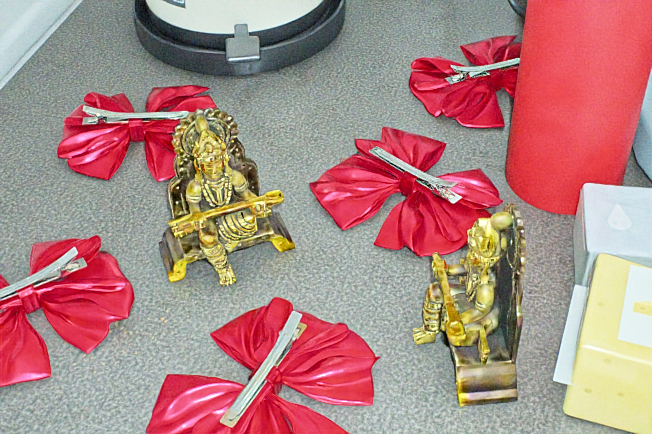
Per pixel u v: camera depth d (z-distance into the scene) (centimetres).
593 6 48.3
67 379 50.1
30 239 58.5
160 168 62.5
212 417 46.6
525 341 51.0
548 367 49.6
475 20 76.6
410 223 56.4
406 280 54.8
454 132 65.4
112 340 52.1
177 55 71.5
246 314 52.4
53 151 65.3
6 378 49.5
